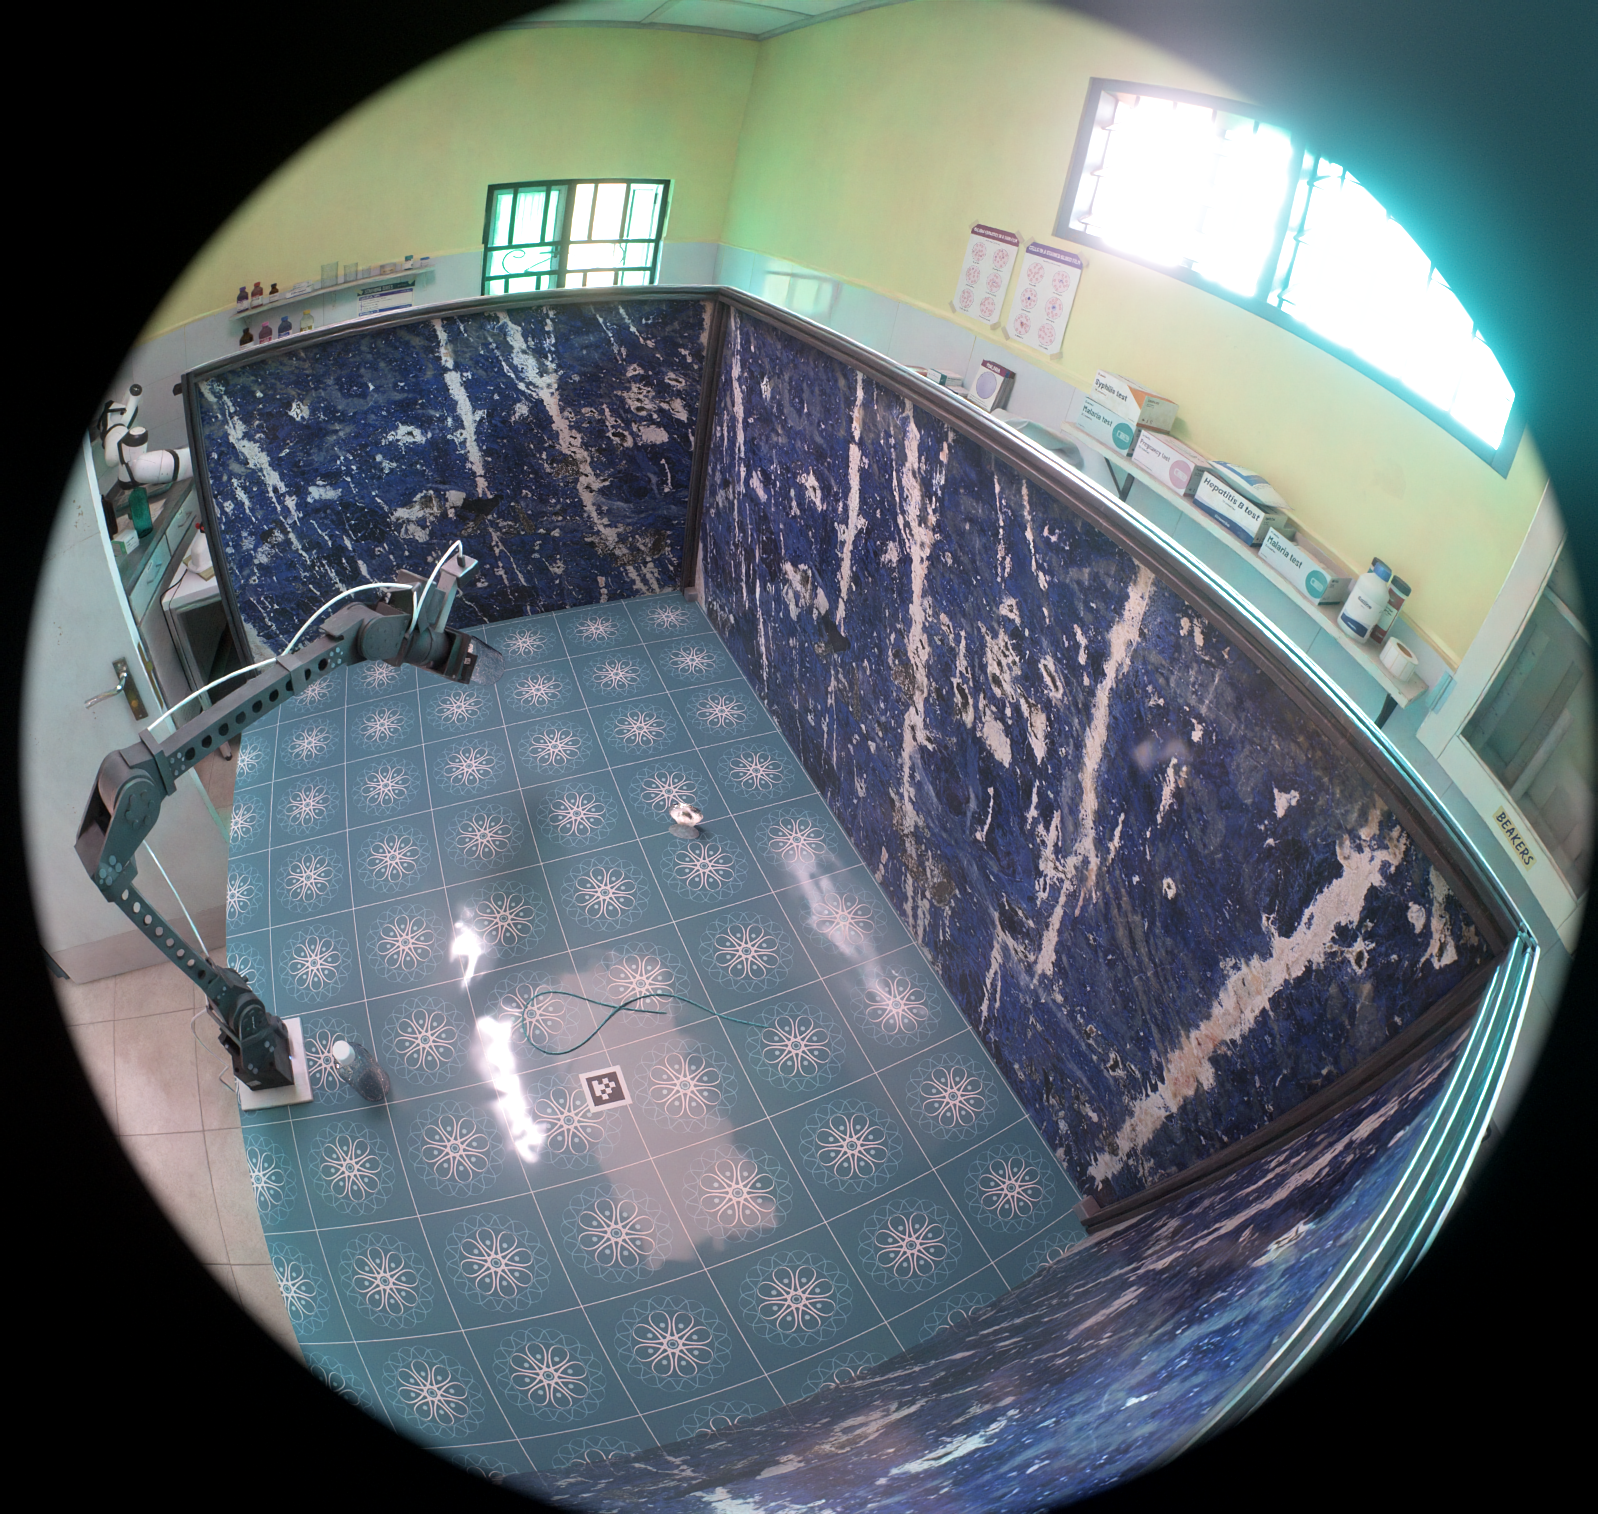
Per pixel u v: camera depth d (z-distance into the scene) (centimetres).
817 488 117.5
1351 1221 25.0
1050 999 91.1
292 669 66.2
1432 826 38.9
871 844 127.4
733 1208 83.0
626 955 108.9
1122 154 117.7
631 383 136.7
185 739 53.1
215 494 100.3
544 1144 84.1
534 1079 90.8
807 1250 80.0
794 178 225.7
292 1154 69.9
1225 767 61.1
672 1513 28.1
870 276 205.6
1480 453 67.1
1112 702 73.1
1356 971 48.9
